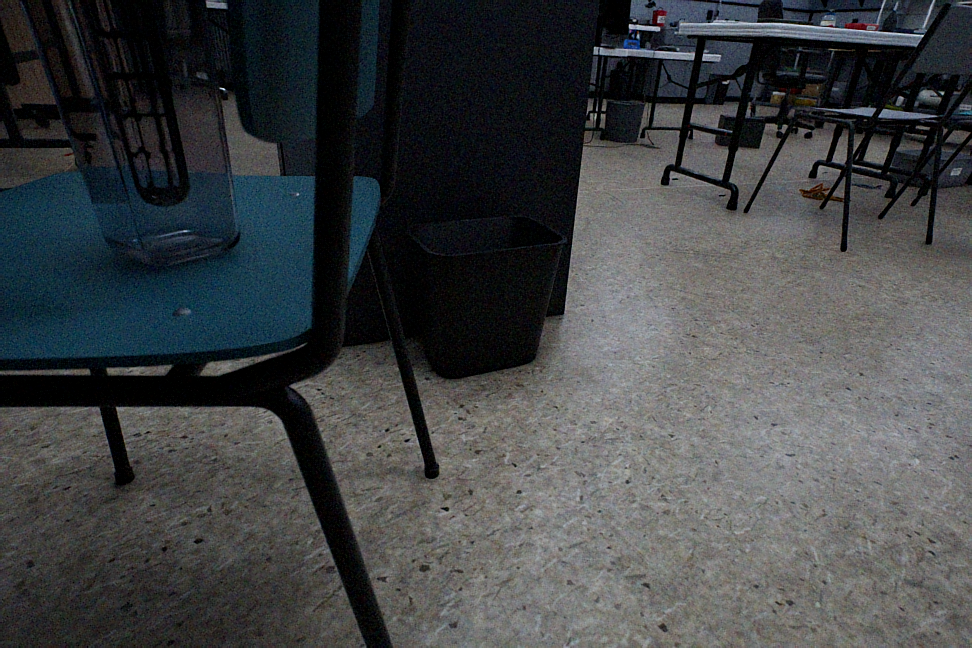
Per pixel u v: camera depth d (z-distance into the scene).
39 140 2.390
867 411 1.126
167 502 0.810
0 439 0.911
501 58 1.092
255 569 0.719
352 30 0.249
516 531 0.800
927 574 0.773
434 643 0.644
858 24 2.395
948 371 1.294
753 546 0.799
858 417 1.105
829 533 0.829
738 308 1.549
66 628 0.638
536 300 1.129
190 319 0.339
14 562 0.711
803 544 0.807
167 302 0.365
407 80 1.041
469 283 1.034
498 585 0.718
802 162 3.826
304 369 0.321
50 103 3.592
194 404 0.326
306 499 0.831
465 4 1.022
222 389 0.323
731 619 0.693
